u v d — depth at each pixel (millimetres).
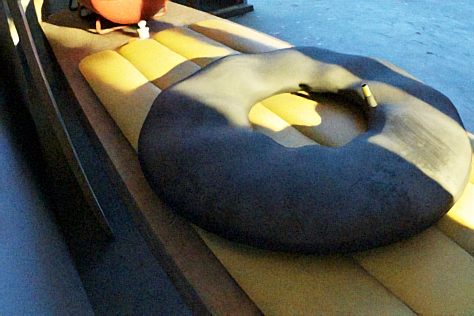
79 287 564
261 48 625
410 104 384
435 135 325
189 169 328
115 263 682
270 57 502
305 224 271
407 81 417
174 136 364
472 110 1000
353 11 1862
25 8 1579
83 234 747
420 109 374
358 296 247
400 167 295
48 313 287
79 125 1114
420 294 240
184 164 332
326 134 408
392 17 1774
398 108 376
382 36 1529
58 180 903
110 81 579
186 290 328
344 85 443
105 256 697
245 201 285
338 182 296
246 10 1905
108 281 648
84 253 705
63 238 674
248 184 299
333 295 251
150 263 678
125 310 597
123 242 724
